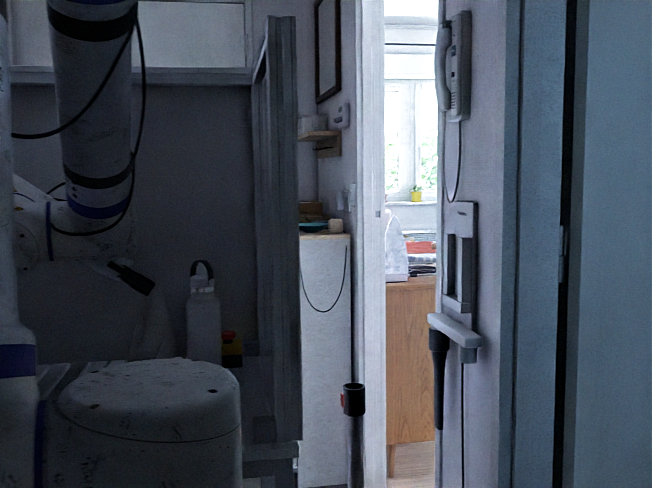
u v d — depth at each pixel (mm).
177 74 1527
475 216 1270
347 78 2441
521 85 1121
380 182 2315
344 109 2416
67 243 1035
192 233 1605
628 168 1126
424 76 6330
